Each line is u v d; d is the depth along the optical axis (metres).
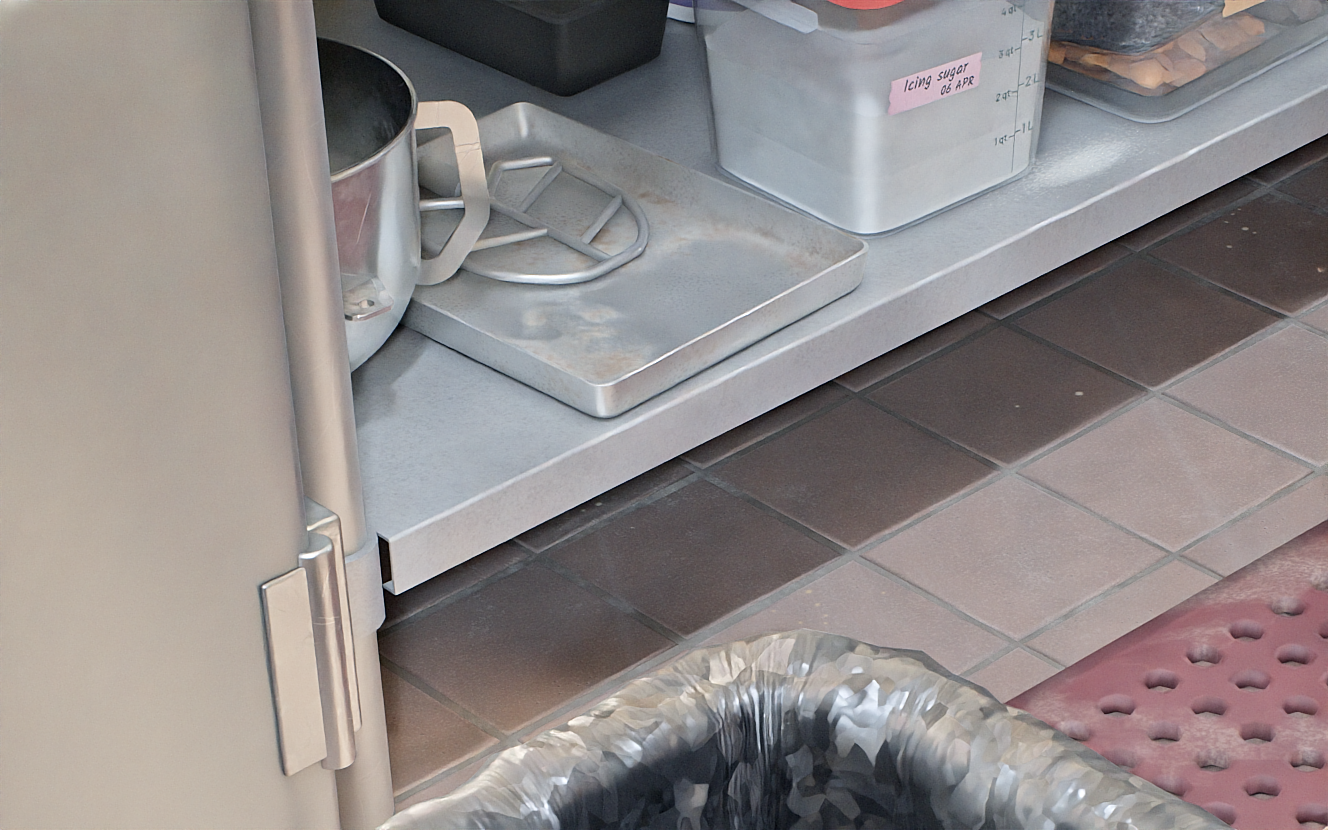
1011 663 2.364
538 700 2.345
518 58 2.519
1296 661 2.355
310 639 1.737
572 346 2.218
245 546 1.686
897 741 0.923
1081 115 2.469
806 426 2.621
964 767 0.909
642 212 2.341
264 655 1.726
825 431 2.614
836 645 0.945
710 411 2.191
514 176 2.409
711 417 2.194
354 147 2.214
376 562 2.043
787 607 2.427
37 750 1.651
